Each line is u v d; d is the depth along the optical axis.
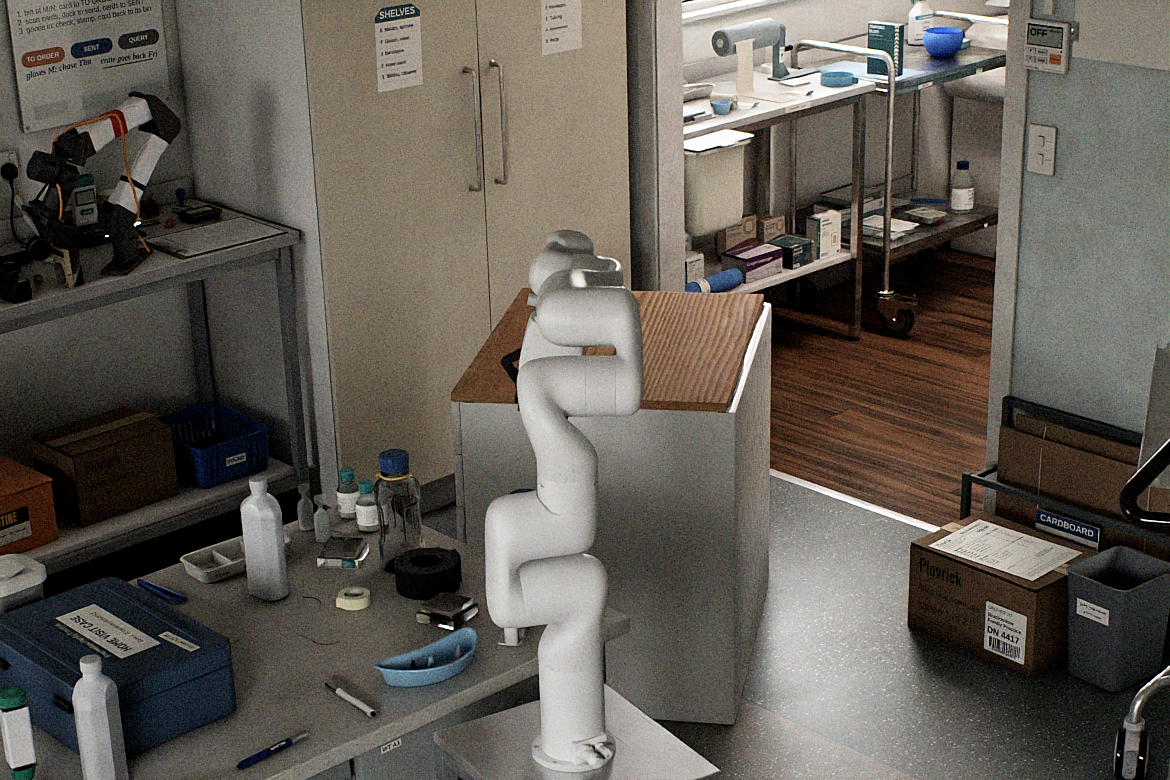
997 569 4.997
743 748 4.736
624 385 2.891
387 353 5.696
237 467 5.679
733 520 4.631
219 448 5.619
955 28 7.321
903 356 7.064
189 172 5.836
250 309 5.817
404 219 5.608
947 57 7.290
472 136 5.685
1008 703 4.870
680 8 6.041
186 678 3.227
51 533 5.352
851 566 5.582
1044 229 5.190
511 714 3.246
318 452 5.764
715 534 4.653
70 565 5.330
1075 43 4.875
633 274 6.376
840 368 6.984
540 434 2.881
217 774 3.148
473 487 4.738
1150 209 4.946
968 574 5.042
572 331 2.955
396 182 5.556
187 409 5.865
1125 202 4.992
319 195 5.408
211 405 5.908
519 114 5.774
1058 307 5.226
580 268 3.200
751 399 4.844
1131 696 4.874
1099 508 5.181
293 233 5.477
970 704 4.874
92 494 5.431
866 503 5.951
